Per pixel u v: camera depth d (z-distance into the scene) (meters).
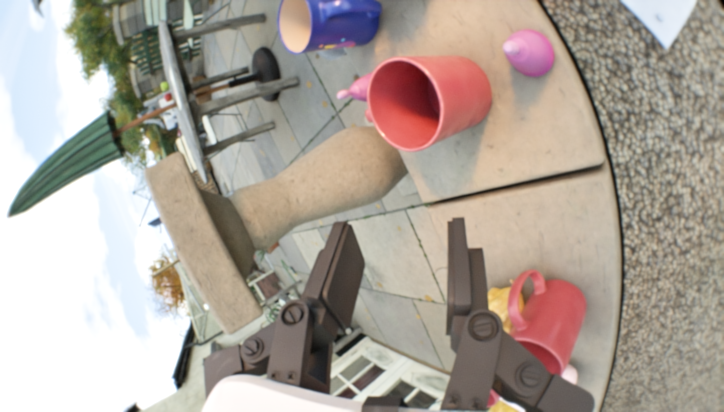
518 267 0.283
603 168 0.165
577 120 0.160
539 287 0.243
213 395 0.060
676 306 0.291
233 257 0.483
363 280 2.072
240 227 0.524
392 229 1.438
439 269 1.278
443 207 0.344
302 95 1.490
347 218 1.785
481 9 0.171
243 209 0.540
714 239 0.162
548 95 0.171
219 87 1.495
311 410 0.053
